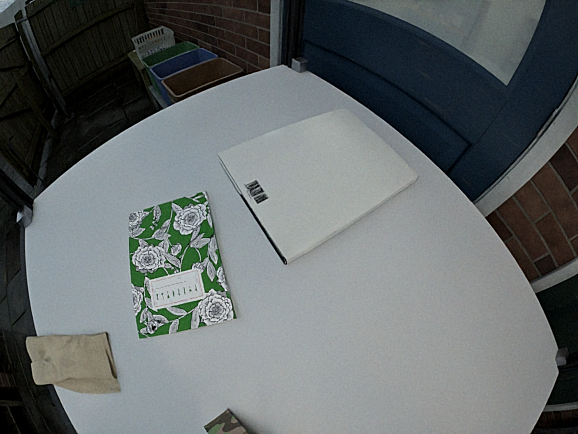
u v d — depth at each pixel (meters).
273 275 0.323
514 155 0.338
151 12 1.604
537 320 0.261
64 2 0.878
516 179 0.350
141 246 0.320
